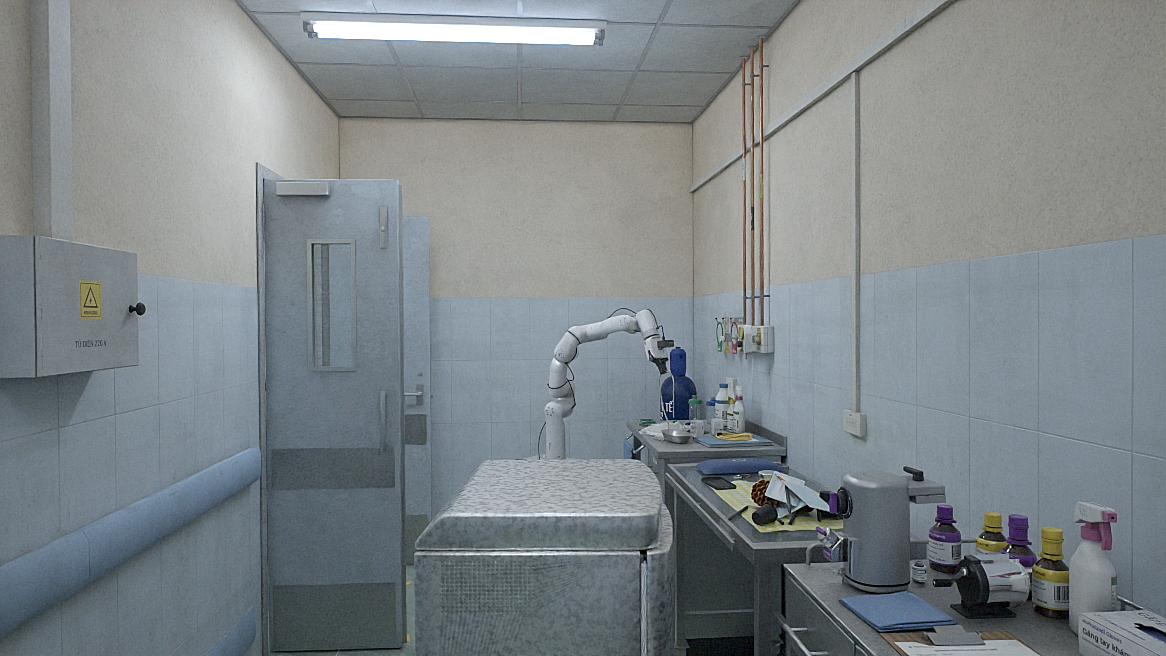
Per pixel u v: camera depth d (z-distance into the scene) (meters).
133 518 2.039
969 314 1.873
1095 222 1.463
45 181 1.701
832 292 2.688
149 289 2.230
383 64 3.673
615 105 4.400
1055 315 1.572
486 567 1.824
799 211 3.000
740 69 3.777
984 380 1.814
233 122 2.904
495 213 4.710
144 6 2.216
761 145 3.347
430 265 4.678
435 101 4.295
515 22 3.119
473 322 4.704
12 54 1.635
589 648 1.823
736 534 2.054
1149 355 1.338
